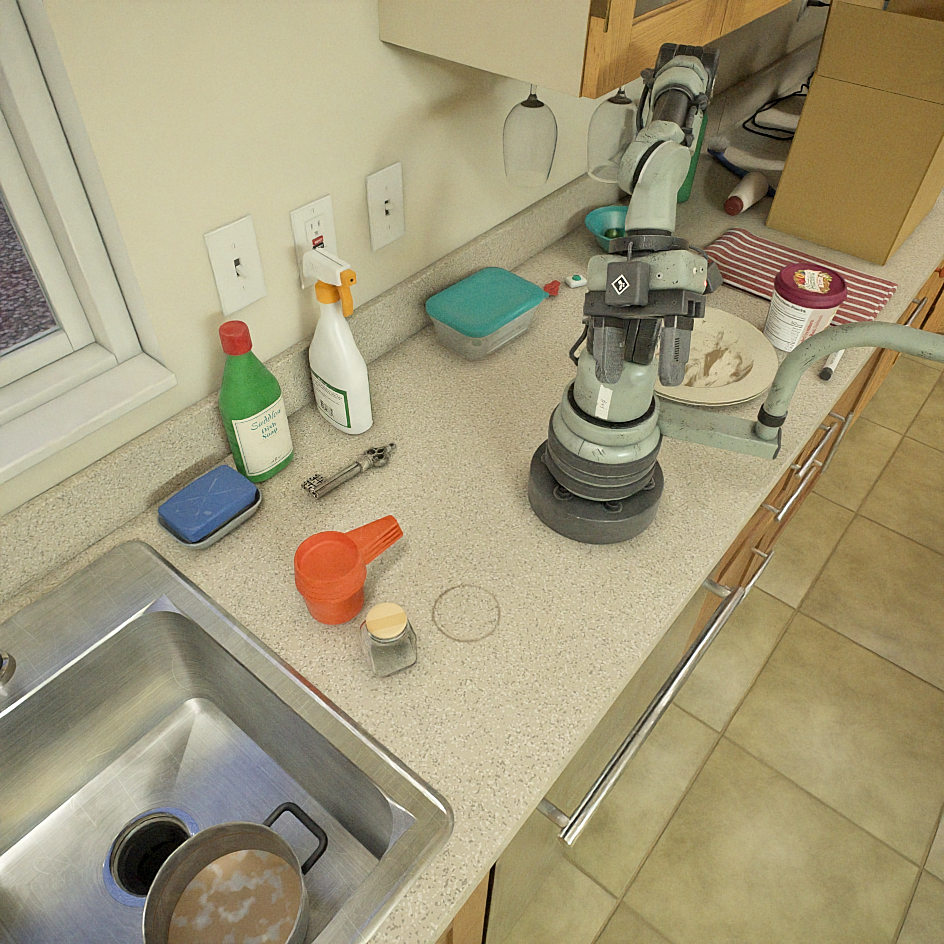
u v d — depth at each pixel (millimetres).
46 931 824
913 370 2749
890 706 1811
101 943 817
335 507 1007
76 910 839
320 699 807
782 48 2040
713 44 1704
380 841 851
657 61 767
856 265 1476
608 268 647
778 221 1560
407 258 1209
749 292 1390
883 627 1968
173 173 825
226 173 877
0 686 810
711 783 1673
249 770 952
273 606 895
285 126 910
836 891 1523
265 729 925
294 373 1098
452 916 694
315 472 1053
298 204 982
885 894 1521
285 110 900
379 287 1189
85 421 859
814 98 1392
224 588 912
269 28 834
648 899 1507
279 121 900
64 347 912
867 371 1859
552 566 944
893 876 1545
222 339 891
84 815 910
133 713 950
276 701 821
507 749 776
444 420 1134
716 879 1535
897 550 2151
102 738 926
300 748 862
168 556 945
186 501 952
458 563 944
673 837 1591
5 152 763
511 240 1389
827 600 2025
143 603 890
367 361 1221
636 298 634
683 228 1571
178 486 1023
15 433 843
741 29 1782
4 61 692
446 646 860
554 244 1515
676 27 883
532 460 1010
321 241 1032
